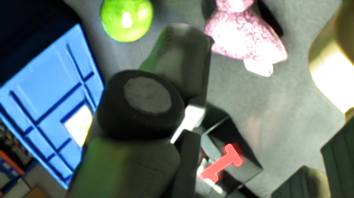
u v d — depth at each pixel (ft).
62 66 1.586
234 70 0.975
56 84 1.617
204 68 0.245
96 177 0.167
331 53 0.437
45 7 1.581
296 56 0.757
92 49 1.694
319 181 0.350
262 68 0.835
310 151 0.970
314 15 0.639
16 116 1.509
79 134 1.921
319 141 0.906
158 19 1.070
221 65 1.004
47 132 1.743
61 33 1.451
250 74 0.933
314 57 0.481
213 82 1.103
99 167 0.172
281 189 0.386
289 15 0.689
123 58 1.491
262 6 0.727
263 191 1.419
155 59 0.239
